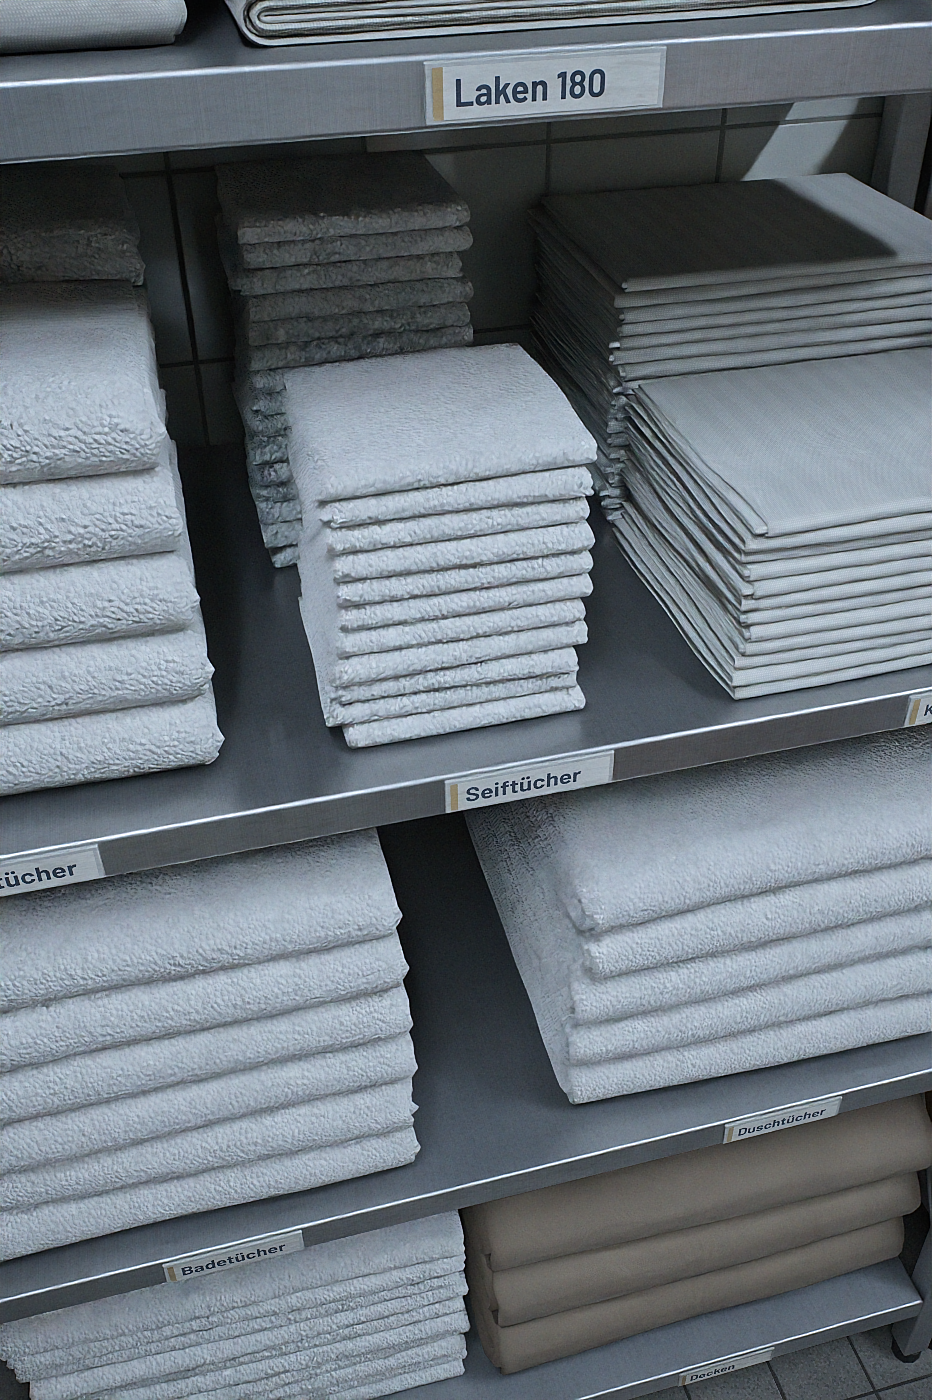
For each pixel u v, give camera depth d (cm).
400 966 86.4
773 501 73.9
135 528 63.4
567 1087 103.0
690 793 96.1
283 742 76.7
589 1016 95.9
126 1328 108.4
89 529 62.9
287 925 81.3
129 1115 87.7
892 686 80.5
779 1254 130.1
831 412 83.3
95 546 63.7
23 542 62.4
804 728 79.4
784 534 72.4
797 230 93.7
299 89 50.8
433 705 75.4
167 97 49.7
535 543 70.1
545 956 103.9
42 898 81.4
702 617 82.8
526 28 54.6
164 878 82.8
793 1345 132.2
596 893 89.3
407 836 131.0
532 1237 115.0
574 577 72.9
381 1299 115.7
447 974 116.4
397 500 67.0
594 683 81.1
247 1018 84.7
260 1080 89.7
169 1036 85.7
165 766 72.6
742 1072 107.5
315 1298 112.8
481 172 102.4
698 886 90.8
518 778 75.2
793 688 79.7
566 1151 101.7
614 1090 102.8
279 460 87.3
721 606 80.0
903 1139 121.6
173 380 105.7
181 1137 91.5
